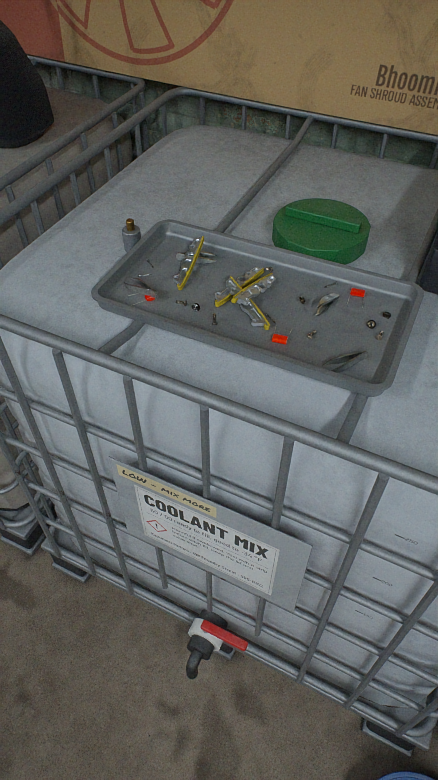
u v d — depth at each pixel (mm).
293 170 1312
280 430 741
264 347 876
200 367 881
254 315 911
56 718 1526
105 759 1465
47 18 1556
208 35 1394
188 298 957
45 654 1633
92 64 1578
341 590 1003
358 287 977
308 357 861
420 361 892
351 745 1486
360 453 709
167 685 1578
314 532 931
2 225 1251
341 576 930
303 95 1380
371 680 1254
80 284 1022
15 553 1840
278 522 907
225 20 1356
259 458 854
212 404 770
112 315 964
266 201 1223
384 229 1144
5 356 939
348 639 1131
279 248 1009
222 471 933
